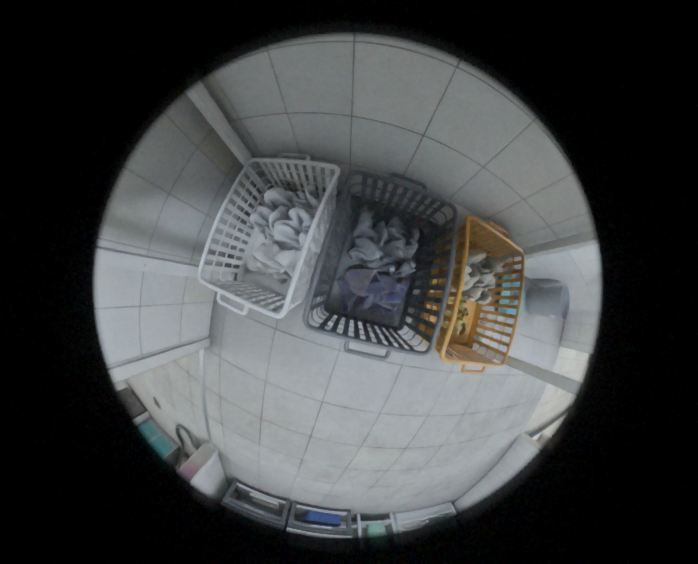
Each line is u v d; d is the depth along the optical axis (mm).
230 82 124
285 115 274
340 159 450
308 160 411
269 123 301
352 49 84
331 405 624
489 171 264
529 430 597
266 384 624
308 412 620
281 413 617
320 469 597
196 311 524
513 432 604
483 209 418
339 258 636
